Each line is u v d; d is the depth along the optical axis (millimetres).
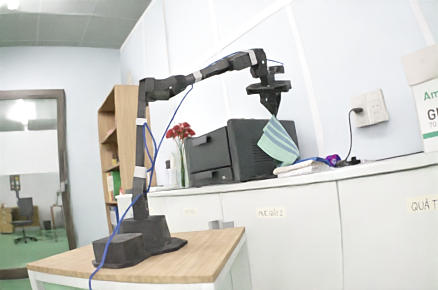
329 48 1108
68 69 3179
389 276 515
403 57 564
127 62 3344
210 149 1131
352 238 612
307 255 731
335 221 657
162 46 2480
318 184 702
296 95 1291
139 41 2988
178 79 739
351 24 996
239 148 1015
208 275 442
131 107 2645
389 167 526
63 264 554
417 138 814
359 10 950
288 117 1343
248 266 854
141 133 733
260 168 1055
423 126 541
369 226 574
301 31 1224
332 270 657
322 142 1180
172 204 1410
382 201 547
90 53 3369
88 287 495
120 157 2512
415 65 537
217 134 1087
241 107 1628
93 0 2429
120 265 520
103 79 3429
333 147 1138
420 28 740
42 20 2486
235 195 993
